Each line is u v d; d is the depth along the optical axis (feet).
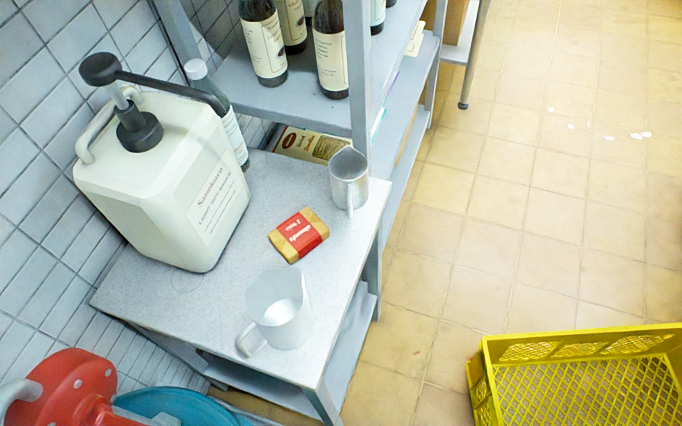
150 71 2.585
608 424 4.072
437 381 4.369
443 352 4.514
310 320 2.266
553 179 5.541
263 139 4.220
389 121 4.269
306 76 3.027
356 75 2.359
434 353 4.514
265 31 2.617
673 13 7.092
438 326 4.658
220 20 3.096
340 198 2.658
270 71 2.855
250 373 3.828
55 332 2.402
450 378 4.376
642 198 5.318
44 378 1.553
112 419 1.663
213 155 2.235
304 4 3.143
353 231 2.667
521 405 4.190
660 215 5.181
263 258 2.609
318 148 3.616
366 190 2.665
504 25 7.185
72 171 2.244
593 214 5.244
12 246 2.032
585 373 4.299
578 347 4.050
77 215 2.346
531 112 6.152
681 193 5.321
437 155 5.852
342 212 2.743
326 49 2.541
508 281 4.871
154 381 3.471
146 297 2.522
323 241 2.644
